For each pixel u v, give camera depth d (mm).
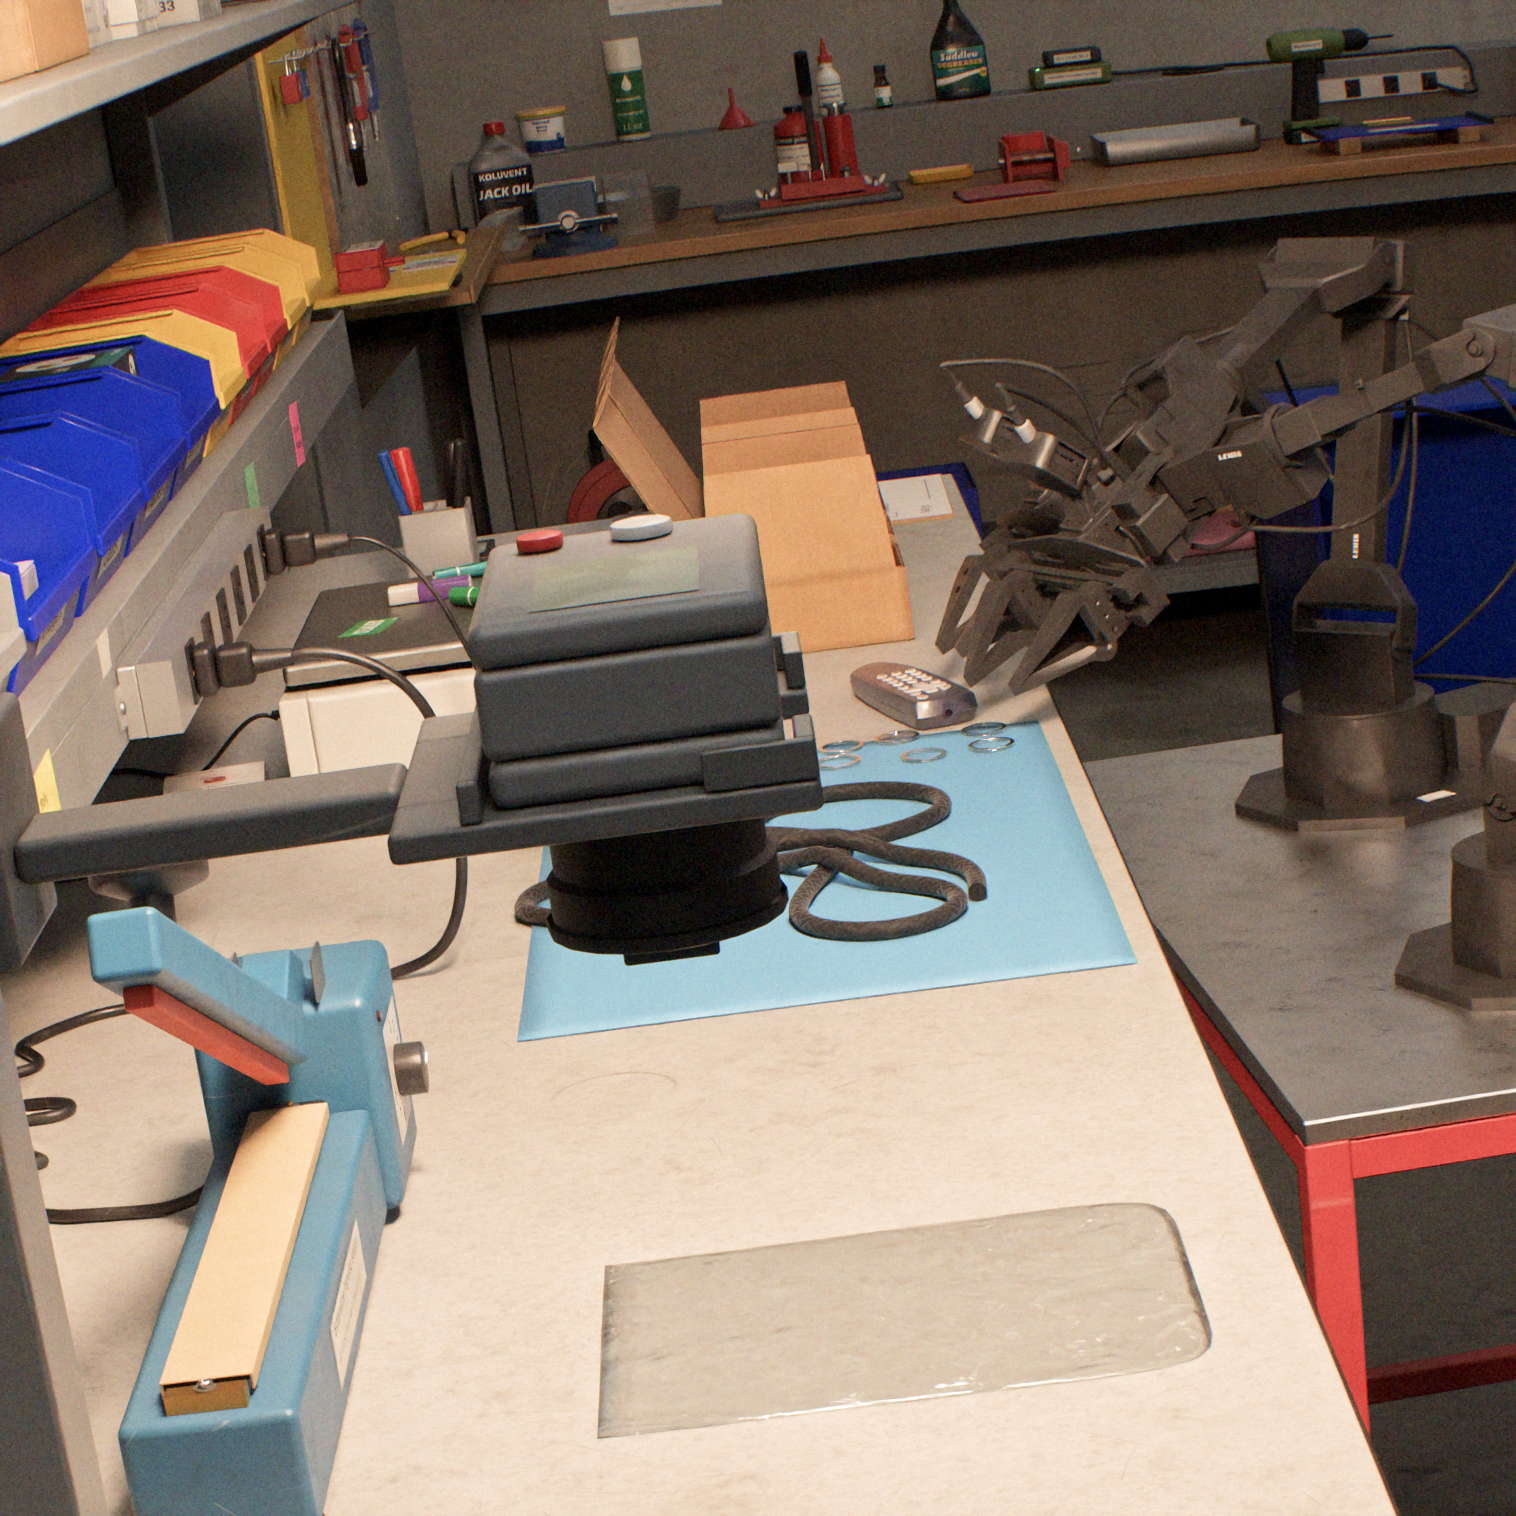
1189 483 2502
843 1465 1447
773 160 6785
